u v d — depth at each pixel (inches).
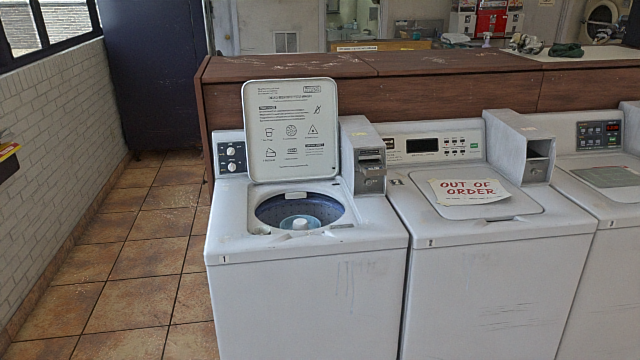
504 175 70.35
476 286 59.27
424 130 73.39
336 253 54.12
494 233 55.65
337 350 61.51
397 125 72.87
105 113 149.39
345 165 67.50
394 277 57.23
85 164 129.72
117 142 160.39
